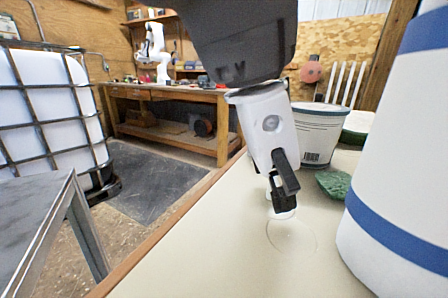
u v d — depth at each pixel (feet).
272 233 0.702
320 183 0.925
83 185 4.225
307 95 6.567
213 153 6.404
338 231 0.667
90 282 2.861
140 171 6.122
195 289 0.511
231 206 0.840
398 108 0.406
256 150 0.593
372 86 5.303
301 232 0.710
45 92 3.316
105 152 4.588
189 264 0.578
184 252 0.617
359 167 0.539
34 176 1.366
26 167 3.337
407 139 0.388
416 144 0.373
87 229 1.639
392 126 0.420
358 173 0.540
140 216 4.197
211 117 9.223
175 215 0.777
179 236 0.677
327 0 5.572
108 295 0.492
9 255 0.780
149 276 0.541
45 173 1.410
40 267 0.871
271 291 0.512
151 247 0.633
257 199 0.893
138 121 8.487
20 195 1.155
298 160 0.614
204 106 9.196
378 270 0.487
